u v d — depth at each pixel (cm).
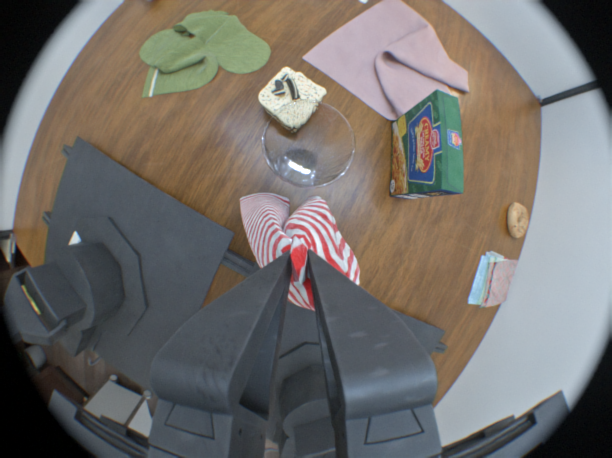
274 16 30.0
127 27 25.1
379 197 34.2
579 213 25.7
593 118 20.7
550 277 29.7
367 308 5.6
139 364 27.3
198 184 30.4
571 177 29.4
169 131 29.1
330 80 32.2
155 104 28.3
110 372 105.8
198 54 27.1
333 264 11.9
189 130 29.6
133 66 26.7
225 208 31.1
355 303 5.9
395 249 35.1
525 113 40.1
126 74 26.7
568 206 29.4
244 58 29.8
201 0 27.4
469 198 37.0
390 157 34.2
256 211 19.7
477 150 37.0
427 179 24.3
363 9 32.2
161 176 29.4
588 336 14.5
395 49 30.7
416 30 33.8
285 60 31.0
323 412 23.5
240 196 31.3
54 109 23.3
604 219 18.1
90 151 24.5
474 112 36.7
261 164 31.5
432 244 36.1
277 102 27.3
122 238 25.6
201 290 28.6
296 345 30.9
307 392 25.0
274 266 8.6
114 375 105.5
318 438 20.1
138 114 27.9
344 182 33.3
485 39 37.4
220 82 29.8
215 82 29.7
